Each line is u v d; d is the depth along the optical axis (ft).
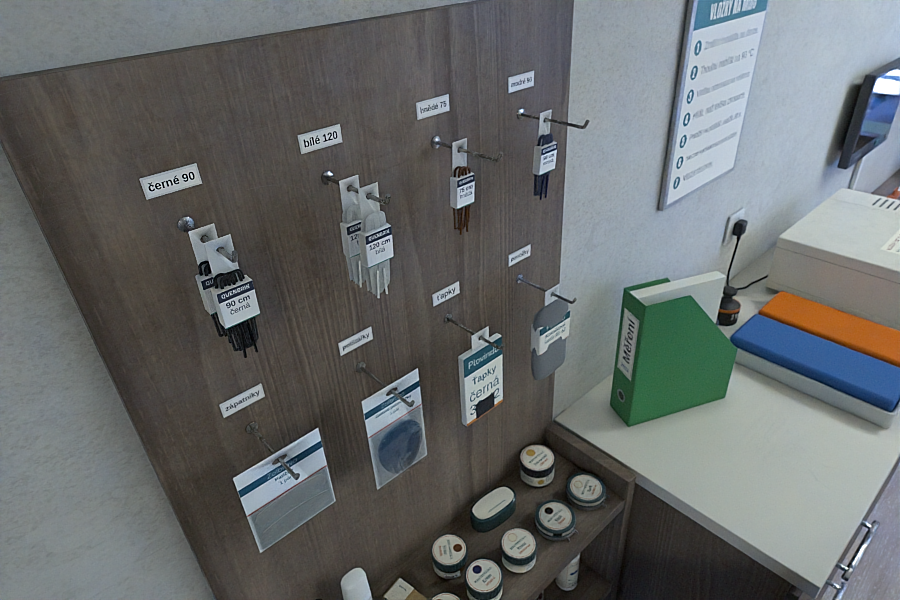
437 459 3.296
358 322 2.510
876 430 3.984
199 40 1.762
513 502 3.601
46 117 1.513
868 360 4.271
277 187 2.025
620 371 4.064
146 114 1.667
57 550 2.049
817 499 3.548
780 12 4.337
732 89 4.161
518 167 2.849
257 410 2.317
